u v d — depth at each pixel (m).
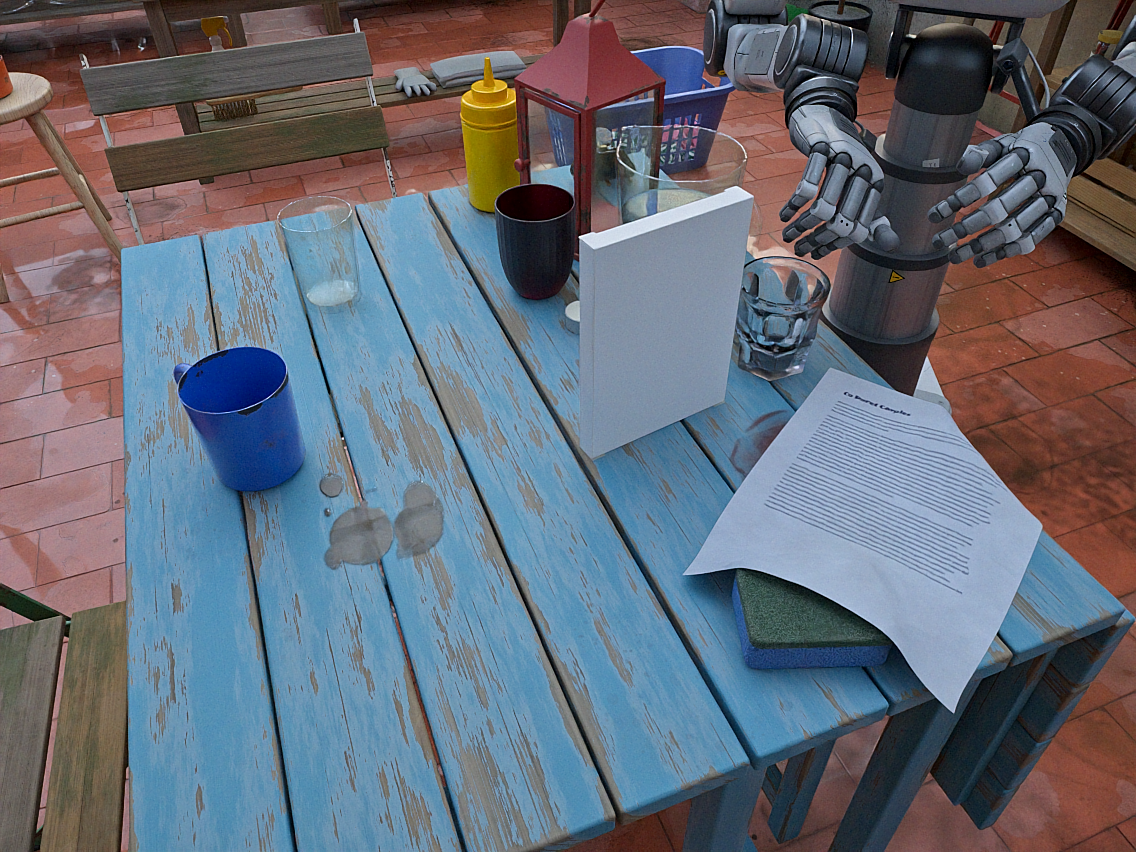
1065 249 2.353
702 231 0.635
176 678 0.573
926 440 0.727
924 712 0.762
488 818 0.503
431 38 3.679
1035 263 2.303
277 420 0.666
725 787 0.675
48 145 2.117
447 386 0.796
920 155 1.031
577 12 2.800
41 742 0.818
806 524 0.665
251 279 0.936
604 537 0.659
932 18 3.087
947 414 0.754
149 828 0.501
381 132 1.332
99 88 1.201
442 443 0.739
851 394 0.781
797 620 0.563
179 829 0.500
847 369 0.808
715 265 0.664
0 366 2.018
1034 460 1.751
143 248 0.987
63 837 0.752
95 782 0.788
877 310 1.157
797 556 0.611
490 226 1.015
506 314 0.881
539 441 0.740
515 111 0.969
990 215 0.688
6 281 2.291
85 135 2.978
